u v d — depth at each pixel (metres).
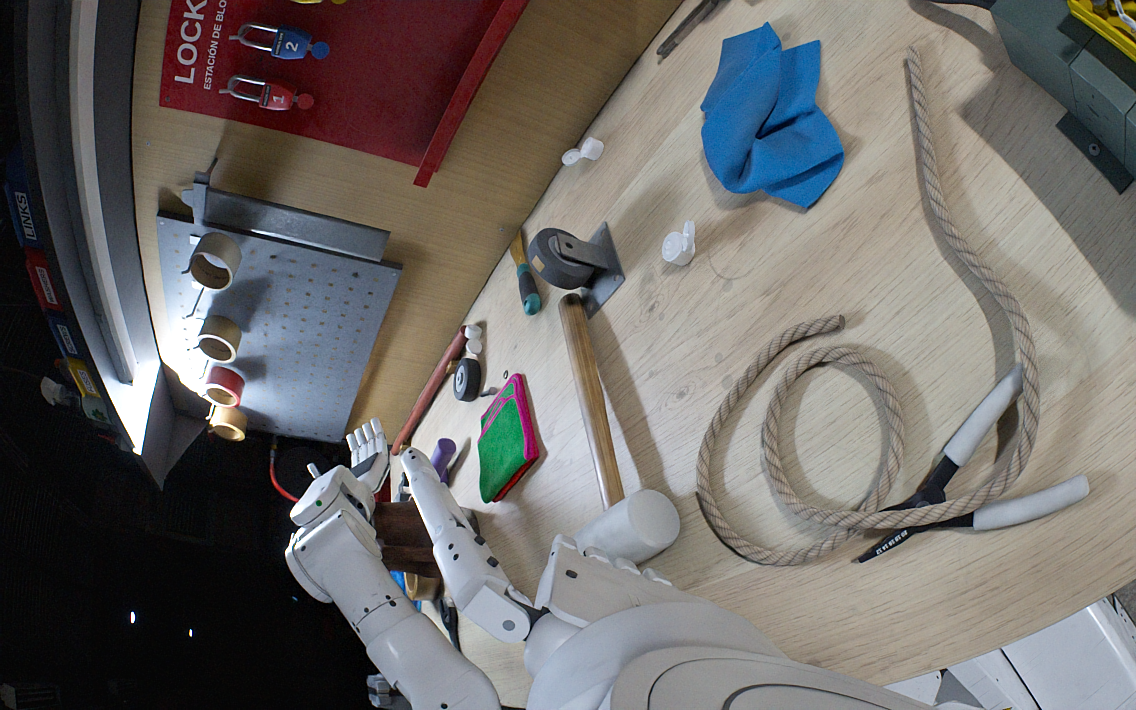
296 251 0.703
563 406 0.578
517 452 0.610
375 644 0.395
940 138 0.237
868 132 0.288
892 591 0.220
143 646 8.088
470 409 0.839
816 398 0.303
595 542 0.387
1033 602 0.142
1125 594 0.379
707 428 0.371
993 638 0.155
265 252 0.686
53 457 4.749
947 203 0.233
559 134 0.658
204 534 6.539
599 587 0.161
